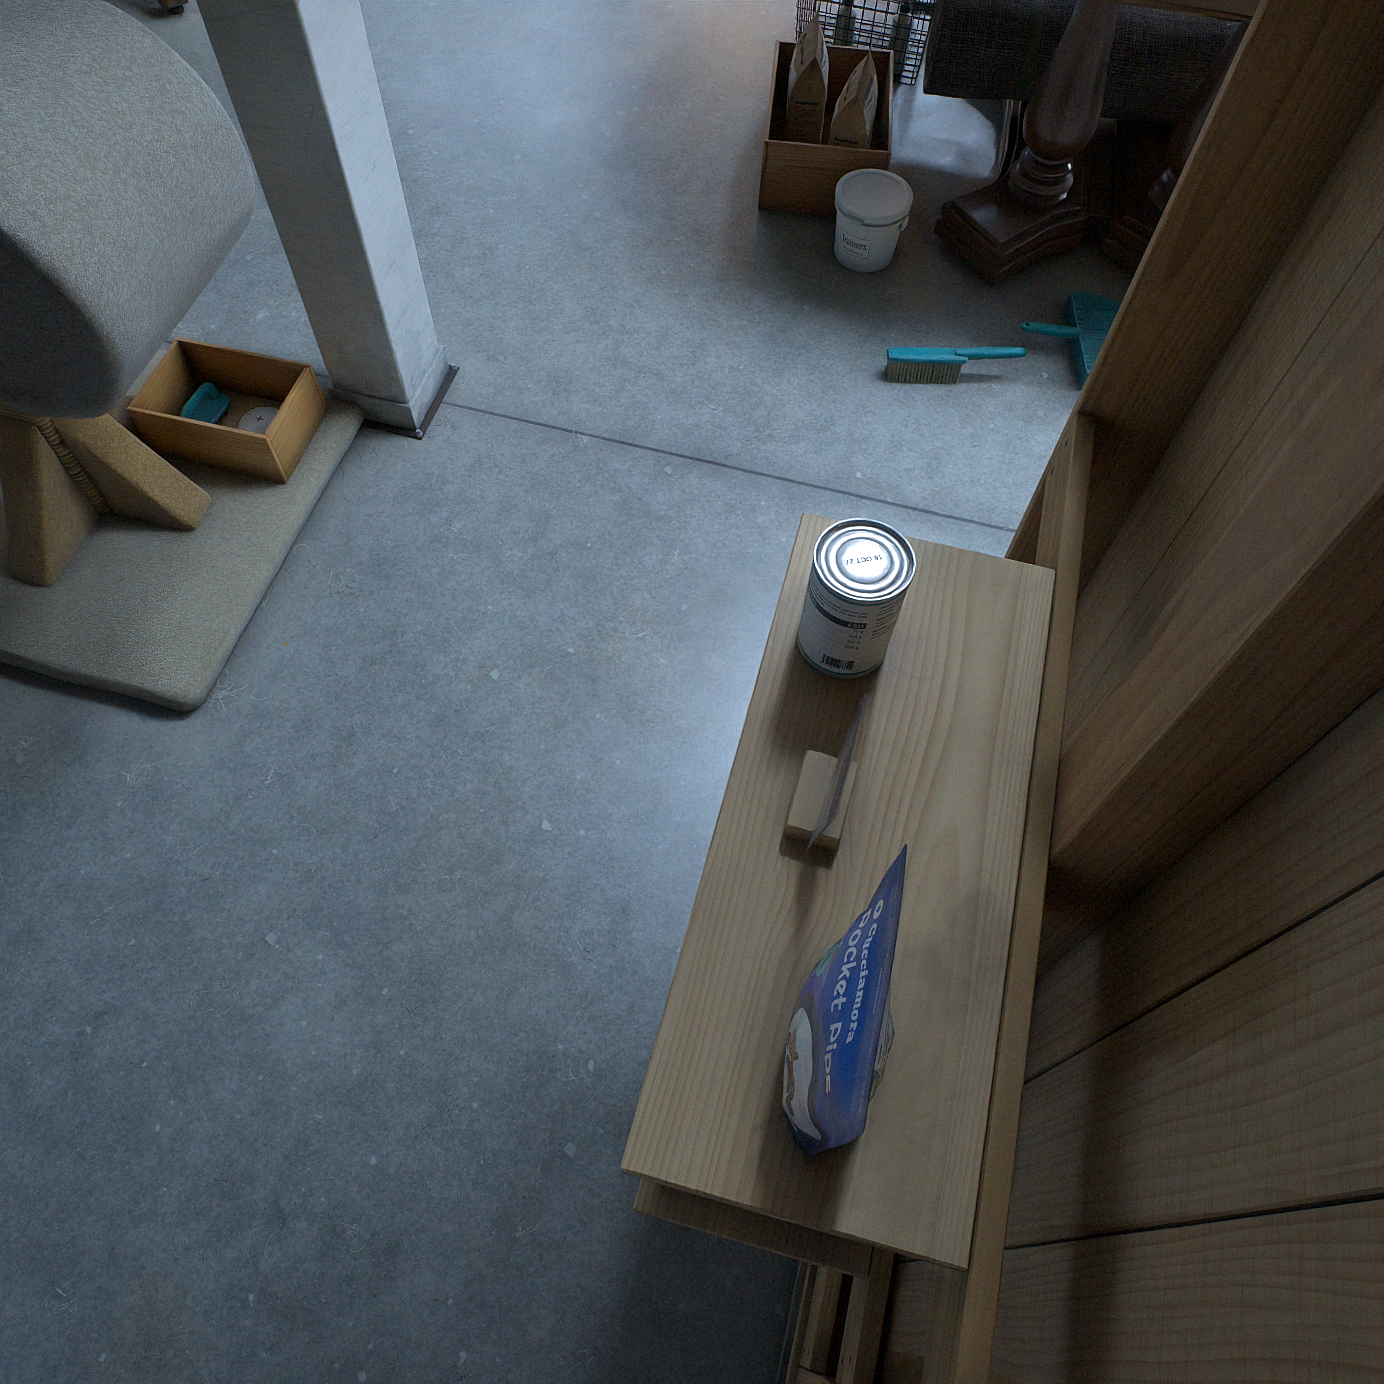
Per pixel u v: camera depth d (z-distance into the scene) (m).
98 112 1.252
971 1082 0.696
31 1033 1.531
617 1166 1.471
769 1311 1.391
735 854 0.768
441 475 2.060
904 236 2.449
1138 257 2.362
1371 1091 0.446
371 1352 1.354
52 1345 1.344
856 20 2.885
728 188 2.514
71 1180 1.439
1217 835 0.669
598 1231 1.431
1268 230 0.802
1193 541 0.857
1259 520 0.534
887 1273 0.959
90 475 1.840
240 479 1.976
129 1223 1.416
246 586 1.860
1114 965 0.796
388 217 1.797
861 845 0.774
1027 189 2.302
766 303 2.324
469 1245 1.417
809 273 2.376
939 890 0.759
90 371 1.433
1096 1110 0.759
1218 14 1.745
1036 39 2.340
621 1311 1.385
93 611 1.826
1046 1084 0.889
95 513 1.909
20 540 1.814
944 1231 0.652
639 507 2.037
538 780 1.752
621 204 2.473
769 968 0.728
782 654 0.852
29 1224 1.411
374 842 1.690
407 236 1.881
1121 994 0.767
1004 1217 0.658
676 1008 0.713
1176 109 2.392
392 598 1.917
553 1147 1.480
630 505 2.038
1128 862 0.741
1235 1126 0.554
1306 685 0.529
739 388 2.197
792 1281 1.409
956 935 0.744
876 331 2.293
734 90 2.708
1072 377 2.244
